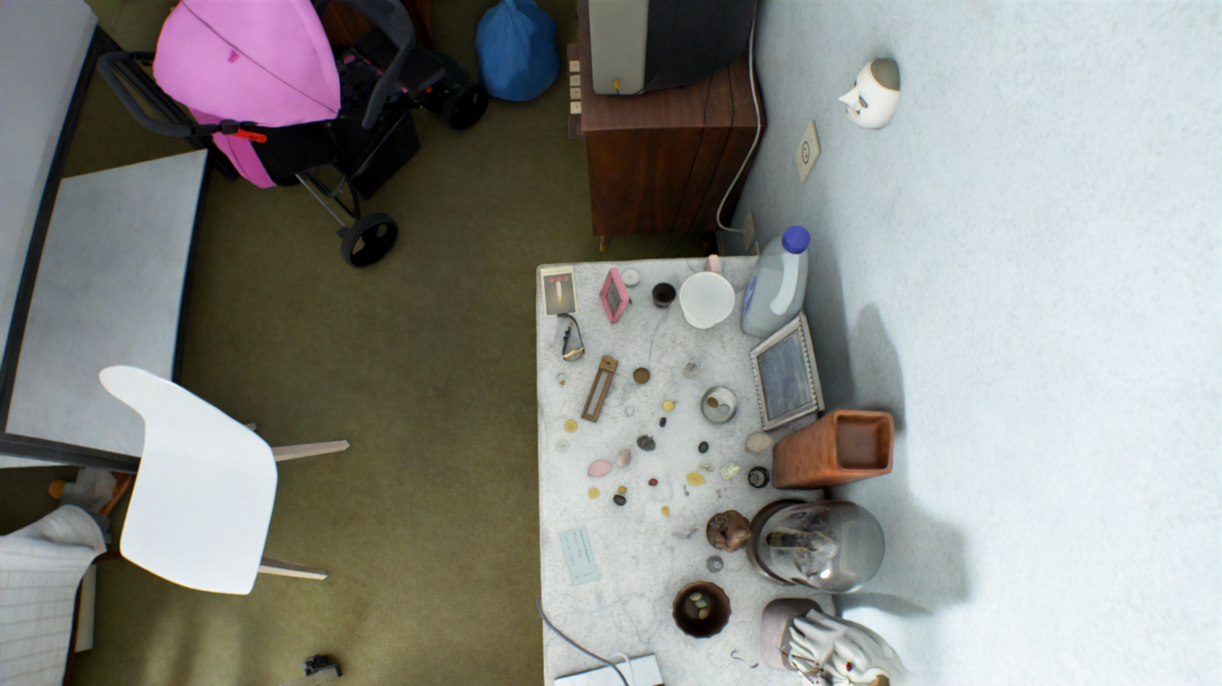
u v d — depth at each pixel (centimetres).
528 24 204.8
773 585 104.2
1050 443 49.1
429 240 215.1
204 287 212.7
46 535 147.5
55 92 130.8
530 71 215.8
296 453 169.5
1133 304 38.7
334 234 217.1
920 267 74.0
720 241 206.8
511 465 191.7
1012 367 55.2
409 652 175.1
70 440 172.2
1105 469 41.9
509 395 198.2
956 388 66.4
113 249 192.7
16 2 120.6
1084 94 41.5
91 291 188.1
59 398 176.6
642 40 121.2
